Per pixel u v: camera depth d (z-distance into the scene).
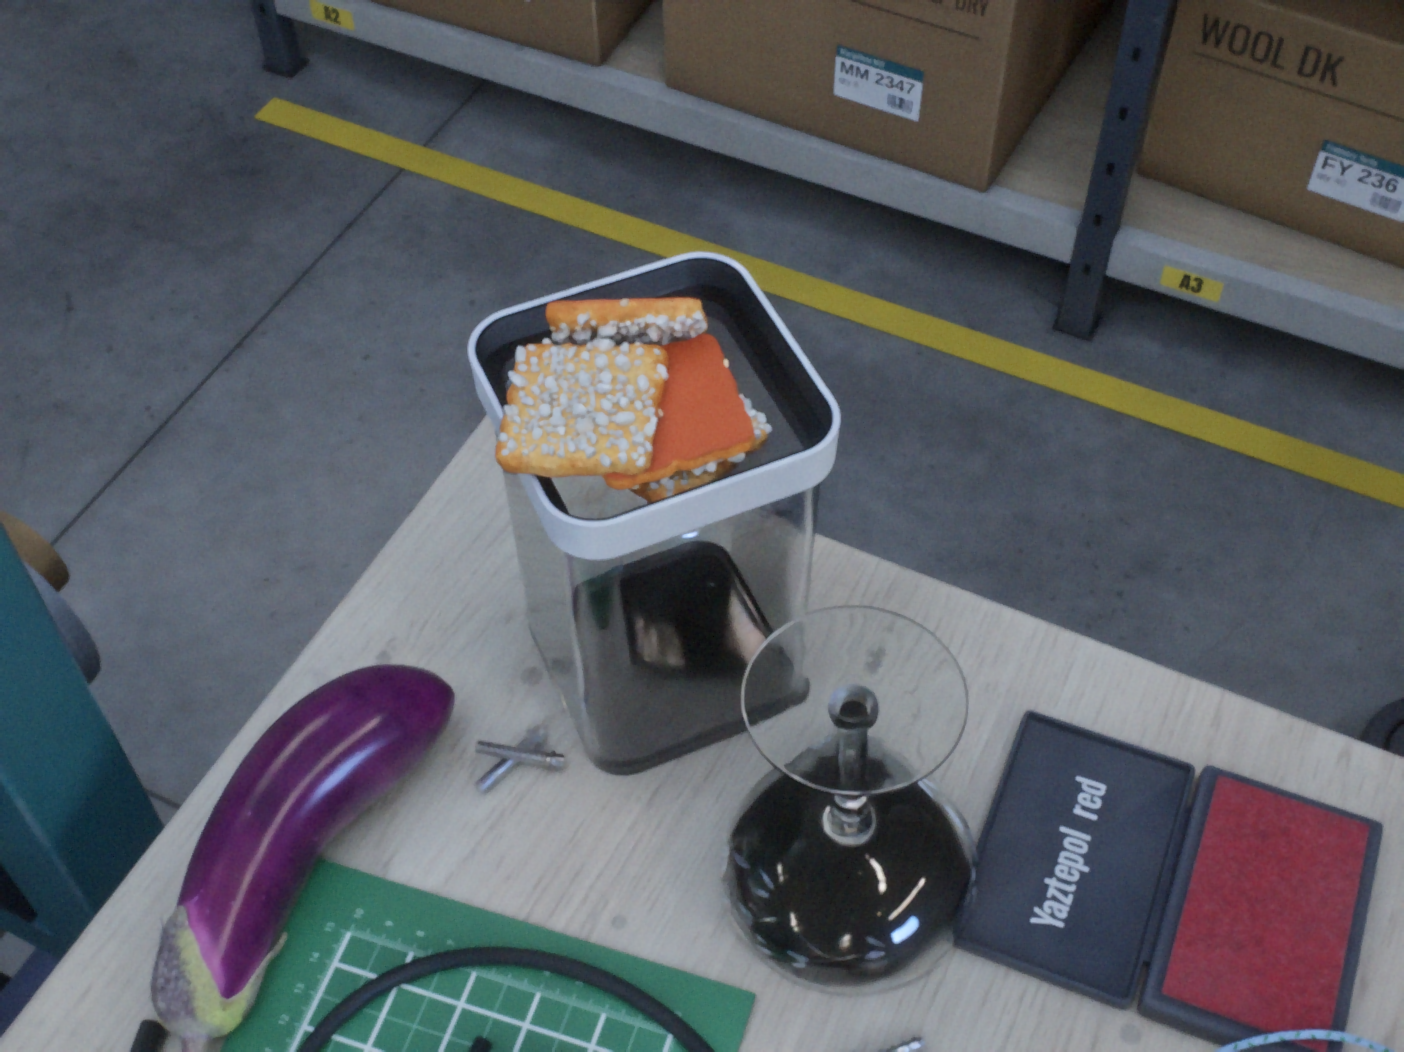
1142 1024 0.606
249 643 1.807
